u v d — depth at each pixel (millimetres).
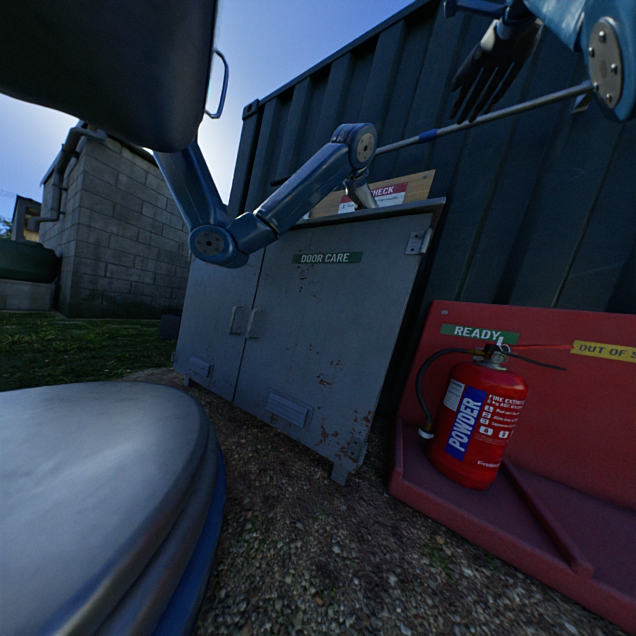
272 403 497
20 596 125
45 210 3100
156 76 195
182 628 183
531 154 630
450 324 614
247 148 1296
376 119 856
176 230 2456
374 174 894
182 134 279
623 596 278
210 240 392
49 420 278
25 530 157
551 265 568
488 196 655
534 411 513
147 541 167
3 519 162
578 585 296
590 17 124
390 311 361
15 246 1794
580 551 311
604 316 459
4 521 161
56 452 230
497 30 302
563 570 304
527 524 365
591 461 462
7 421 266
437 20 745
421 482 429
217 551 276
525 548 327
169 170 368
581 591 294
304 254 467
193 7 161
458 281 683
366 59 934
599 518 400
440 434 483
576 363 479
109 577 140
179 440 275
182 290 2714
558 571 307
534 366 516
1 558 140
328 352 425
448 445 459
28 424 266
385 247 370
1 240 1742
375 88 863
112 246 1987
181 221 2478
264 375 523
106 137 1714
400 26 816
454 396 469
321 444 426
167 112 236
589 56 135
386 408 789
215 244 394
